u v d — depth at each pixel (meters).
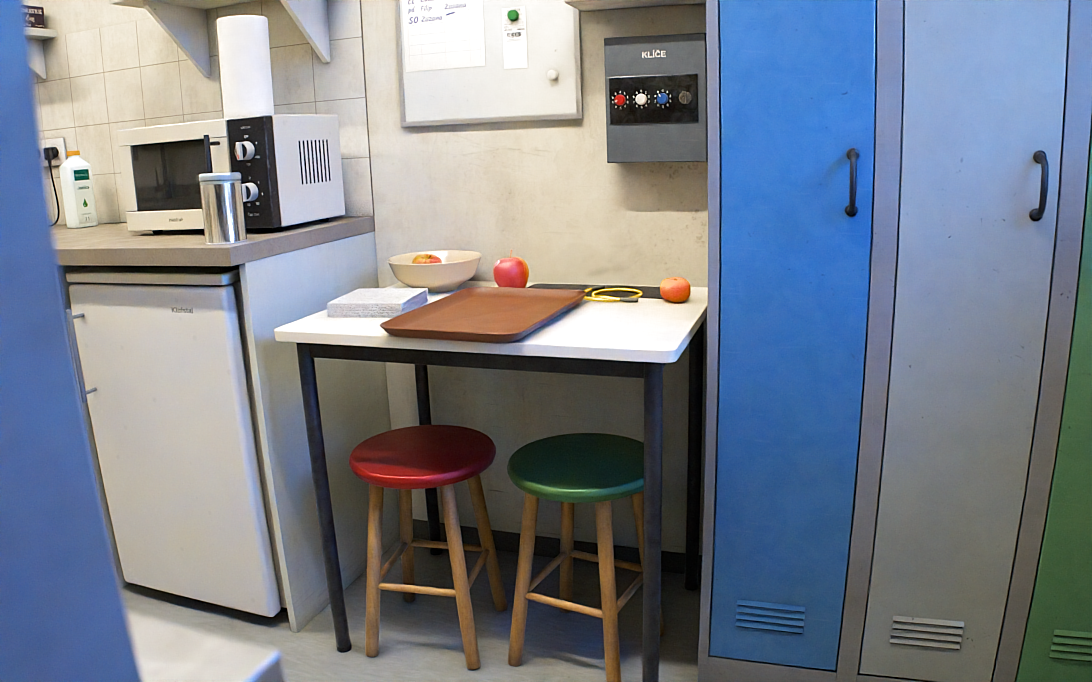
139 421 1.793
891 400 1.331
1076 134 1.140
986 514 1.321
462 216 1.988
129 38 2.180
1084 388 1.221
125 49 2.194
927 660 1.416
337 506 1.962
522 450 1.681
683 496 1.979
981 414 1.286
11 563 0.218
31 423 0.224
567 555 1.813
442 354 1.482
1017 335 1.239
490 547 1.835
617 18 1.754
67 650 0.236
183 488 1.797
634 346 1.335
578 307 1.652
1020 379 1.253
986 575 1.344
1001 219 1.207
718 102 1.307
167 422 1.763
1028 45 1.133
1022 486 1.290
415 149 1.985
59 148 2.350
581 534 2.096
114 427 1.827
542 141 1.878
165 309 1.685
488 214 1.965
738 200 1.335
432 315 1.606
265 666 0.311
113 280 1.720
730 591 1.510
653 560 1.437
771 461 1.424
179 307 1.670
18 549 0.220
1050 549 1.297
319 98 2.030
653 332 1.424
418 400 2.068
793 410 1.390
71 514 0.239
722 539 1.490
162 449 1.789
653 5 1.708
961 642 1.387
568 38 1.790
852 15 1.207
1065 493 1.268
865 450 1.365
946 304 1.265
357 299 1.665
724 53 1.284
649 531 1.425
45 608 0.229
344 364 1.971
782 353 1.373
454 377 2.103
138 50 2.179
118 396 1.797
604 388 1.977
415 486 1.567
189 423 1.740
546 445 1.704
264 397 1.682
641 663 1.676
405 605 1.927
